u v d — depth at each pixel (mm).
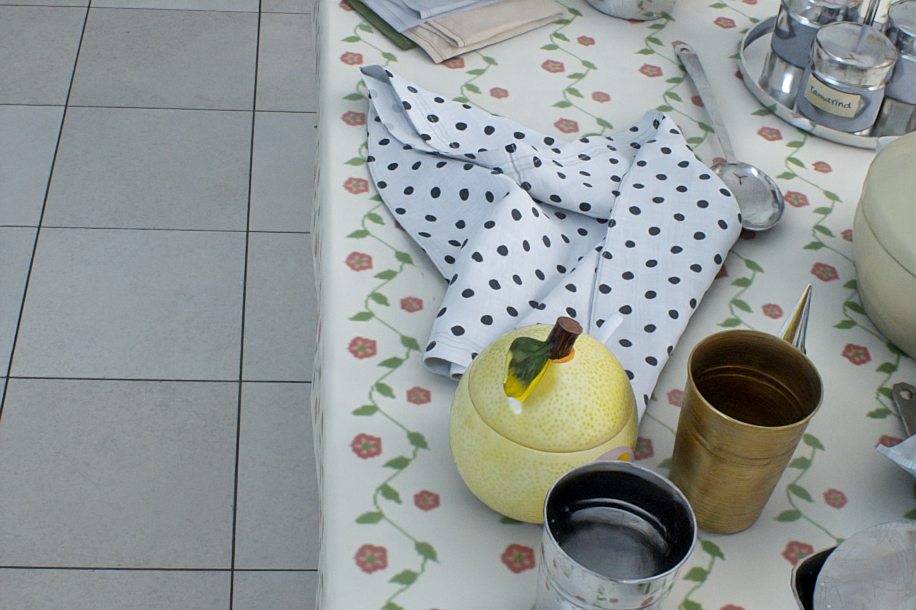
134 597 1586
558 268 904
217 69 2365
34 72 2312
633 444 737
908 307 844
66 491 1687
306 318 1946
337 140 991
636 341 849
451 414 747
